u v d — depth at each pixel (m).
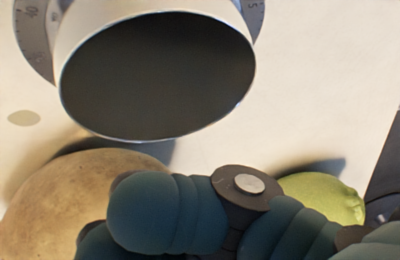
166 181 0.070
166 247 0.069
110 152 0.196
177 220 0.068
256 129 0.250
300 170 0.301
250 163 0.275
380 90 0.258
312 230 0.071
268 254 0.070
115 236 0.068
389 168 2.369
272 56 0.209
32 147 0.206
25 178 0.221
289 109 0.245
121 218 0.066
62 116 0.197
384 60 0.238
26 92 0.181
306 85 0.234
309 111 0.252
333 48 0.218
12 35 0.160
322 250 0.069
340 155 0.303
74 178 0.183
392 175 2.449
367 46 0.225
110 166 0.187
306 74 0.227
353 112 0.267
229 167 0.079
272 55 0.209
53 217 0.178
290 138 0.268
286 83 0.227
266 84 0.223
